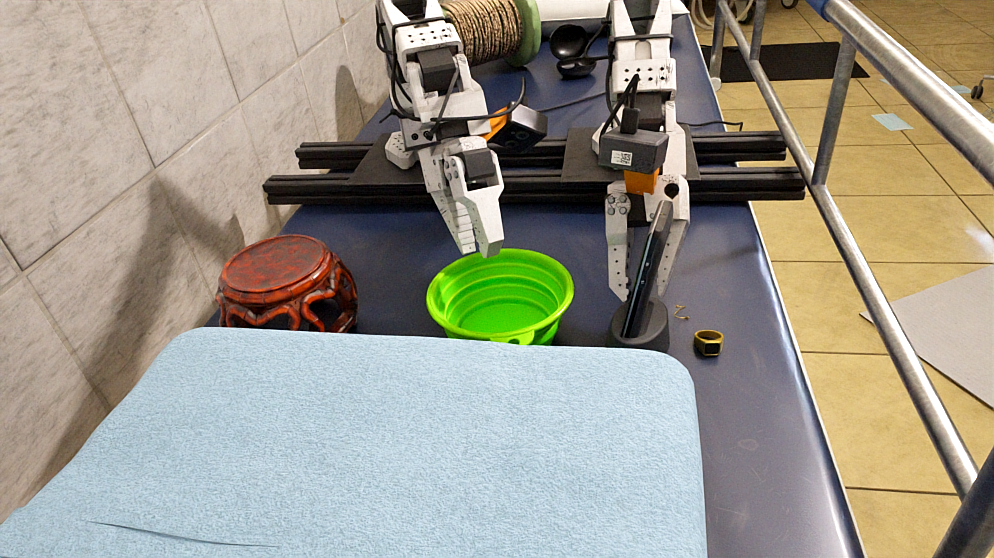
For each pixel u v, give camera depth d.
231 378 0.444
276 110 0.981
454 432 0.390
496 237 0.549
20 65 0.558
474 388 0.416
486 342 0.462
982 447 1.386
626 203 0.535
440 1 1.833
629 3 0.649
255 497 0.363
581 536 0.326
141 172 0.703
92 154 0.637
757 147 0.811
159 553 0.339
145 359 0.714
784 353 0.543
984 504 0.340
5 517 0.551
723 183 0.736
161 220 0.736
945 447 0.384
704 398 0.505
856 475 1.358
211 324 0.643
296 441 0.394
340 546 0.329
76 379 0.623
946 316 1.720
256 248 0.591
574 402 0.398
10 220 0.551
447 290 0.590
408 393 0.416
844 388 1.556
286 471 0.376
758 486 0.437
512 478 0.359
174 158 0.758
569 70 1.123
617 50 0.566
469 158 0.532
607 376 0.415
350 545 0.330
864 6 4.169
